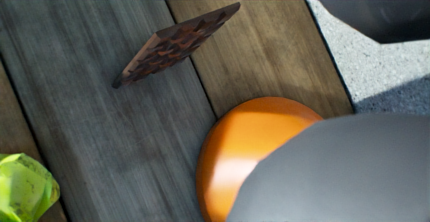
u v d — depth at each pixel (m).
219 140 0.450
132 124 0.443
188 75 0.476
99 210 0.415
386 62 0.500
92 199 0.415
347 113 0.545
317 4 0.550
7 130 0.400
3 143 0.397
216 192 0.436
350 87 0.551
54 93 0.421
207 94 0.483
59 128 0.416
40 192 0.352
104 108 0.435
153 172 0.441
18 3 0.424
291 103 0.488
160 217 0.435
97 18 0.450
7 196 0.331
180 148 0.457
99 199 0.417
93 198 0.415
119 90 0.445
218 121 0.471
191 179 0.454
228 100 0.488
